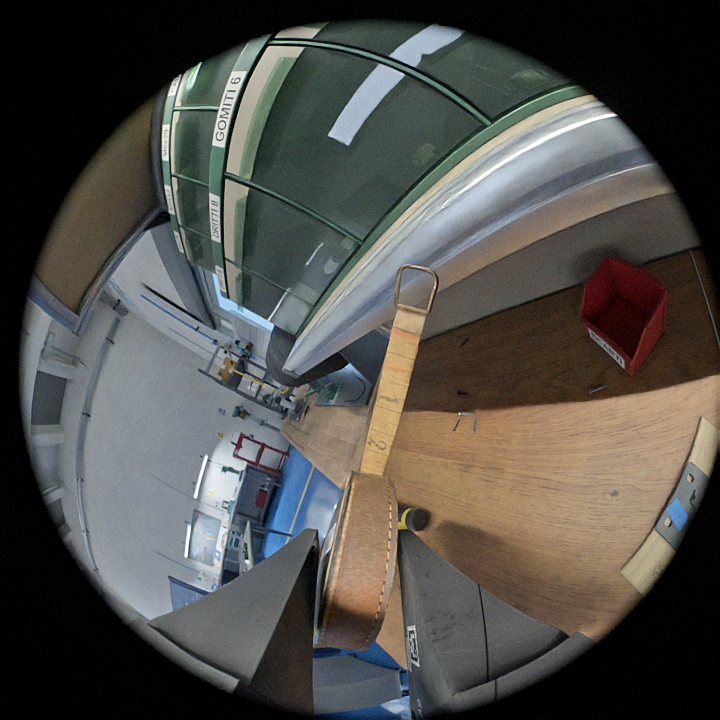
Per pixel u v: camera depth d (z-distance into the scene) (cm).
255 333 119.5
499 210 6.7
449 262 10.2
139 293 156.6
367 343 71.5
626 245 12.2
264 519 440.6
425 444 40.5
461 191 6.5
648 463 7.6
